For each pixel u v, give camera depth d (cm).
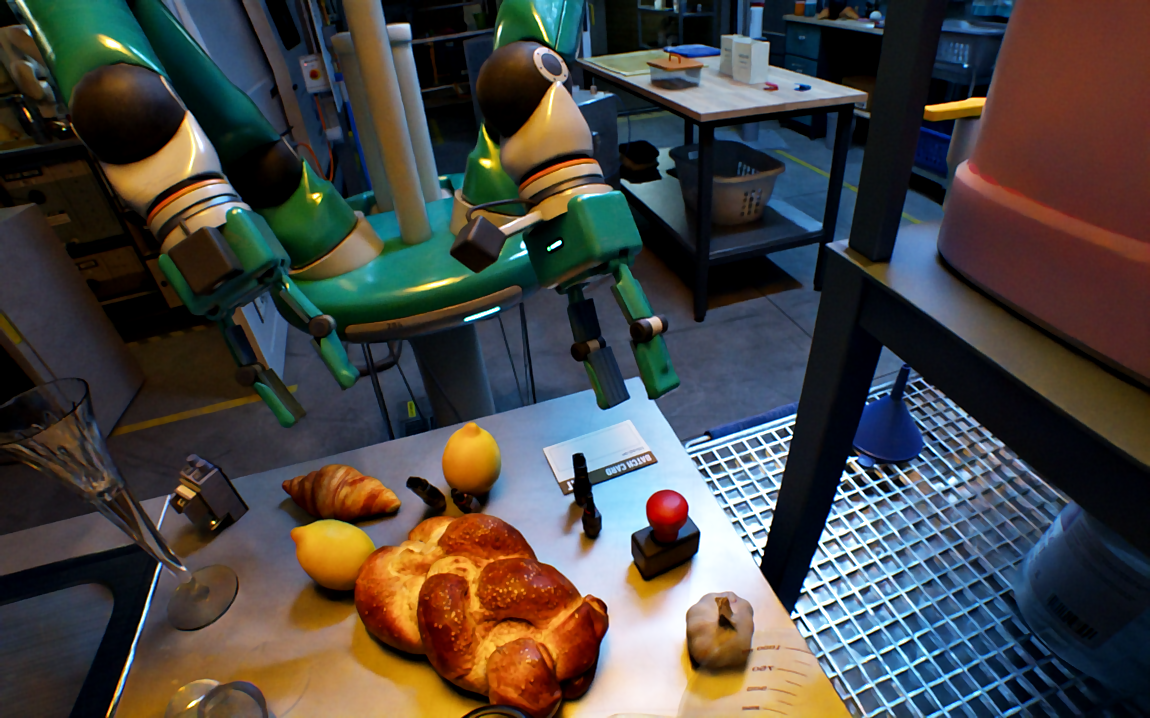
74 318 193.9
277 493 59.4
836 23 350.9
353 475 57.1
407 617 42.2
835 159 208.7
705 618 40.2
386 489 56.1
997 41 258.8
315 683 42.1
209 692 37.4
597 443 61.6
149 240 262.1
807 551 49.3
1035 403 22.7
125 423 209.3
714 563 48.5
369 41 72.4
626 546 50.9
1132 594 41.9
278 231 79.7
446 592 40.4
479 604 40.9
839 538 64.2
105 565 52.2
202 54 59.8
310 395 214.6
